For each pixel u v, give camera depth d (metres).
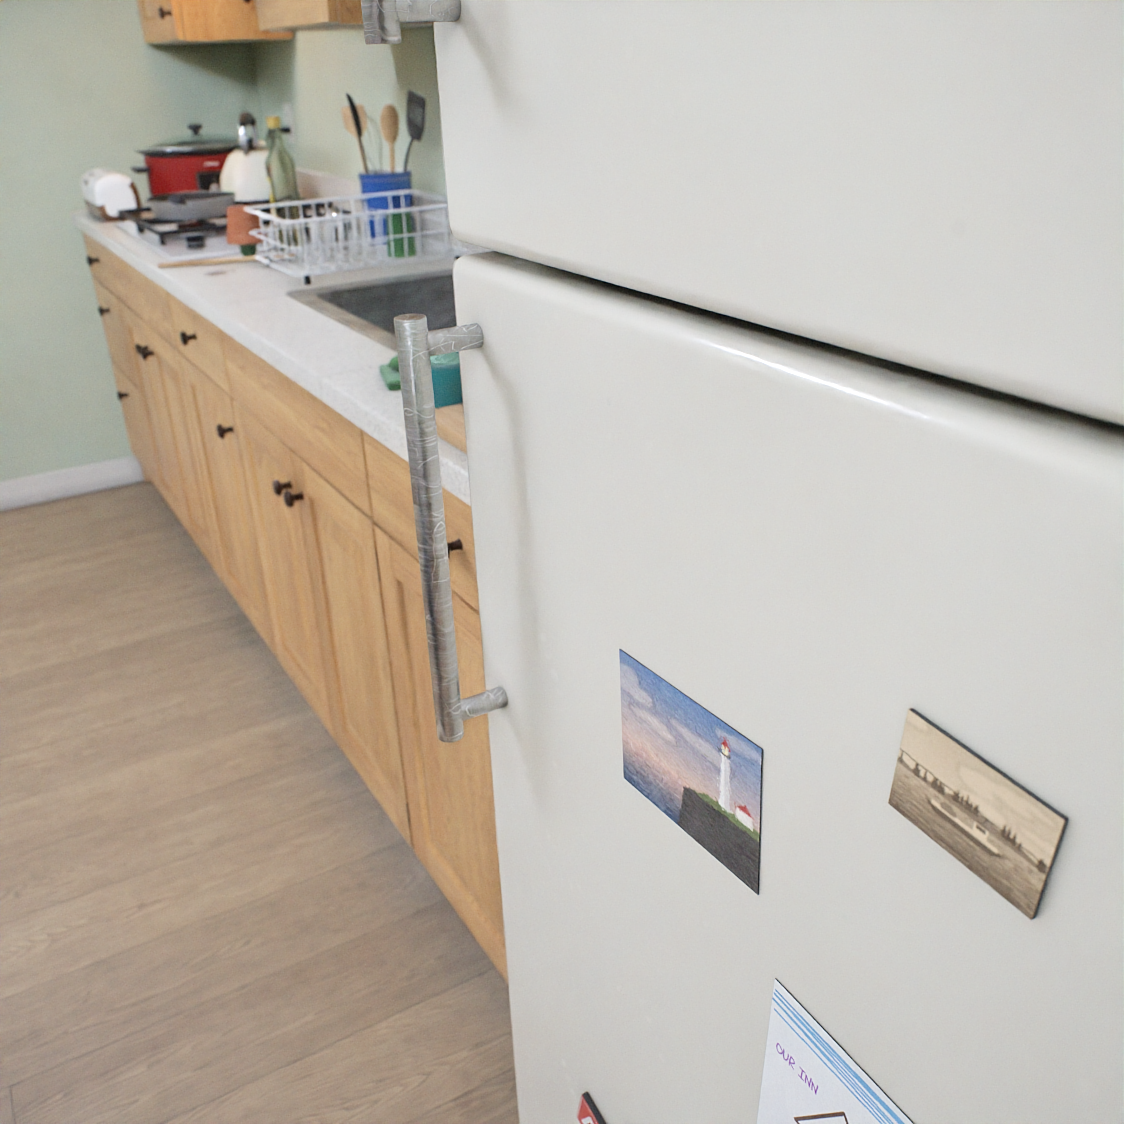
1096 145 0.334
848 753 0.515
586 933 0.858
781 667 0.544
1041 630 0.399
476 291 0.738
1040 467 0.382
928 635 0.450
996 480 0.400
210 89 3.433
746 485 0.531
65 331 3.471
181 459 2.840
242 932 1.796
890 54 0.393
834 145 0.427
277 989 1.683
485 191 0.690
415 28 2.416
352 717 1.934
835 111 0.422
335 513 1.692
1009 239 0.369
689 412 0.557
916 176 0.396
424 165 2.555
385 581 1.554
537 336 0.679
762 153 0.463
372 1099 1.500
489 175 0.680
